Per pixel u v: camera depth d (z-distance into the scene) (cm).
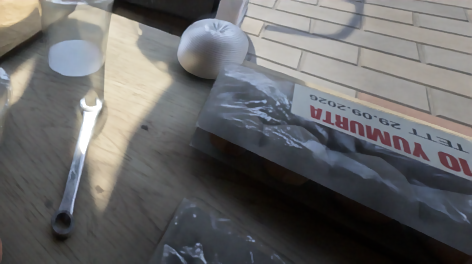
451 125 57.0
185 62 42.9
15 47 48.8
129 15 94.8
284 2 98.0
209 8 75.8
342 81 67.0
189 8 79.0
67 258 25.5
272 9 94.5
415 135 26.7
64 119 38.0
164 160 32.7
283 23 87.5
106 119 37.8
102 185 30.6
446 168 24.2
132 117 37.8
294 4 96.6
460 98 62.3
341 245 25.9
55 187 30.7
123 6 99.9
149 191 29.9
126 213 28.3
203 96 40.3
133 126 36.7
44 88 42.9
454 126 56.8
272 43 79.5
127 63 46.8
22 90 42.7
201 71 41.3
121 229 27.2
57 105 40.1
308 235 26.5
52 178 31.5
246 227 27.0
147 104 39.6
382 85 65.7
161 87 42.1
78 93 41.8
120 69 45.7
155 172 31.6
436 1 94.5
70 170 31.5
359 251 25.5
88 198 29.6
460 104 61.0
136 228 27.2
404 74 68.3
